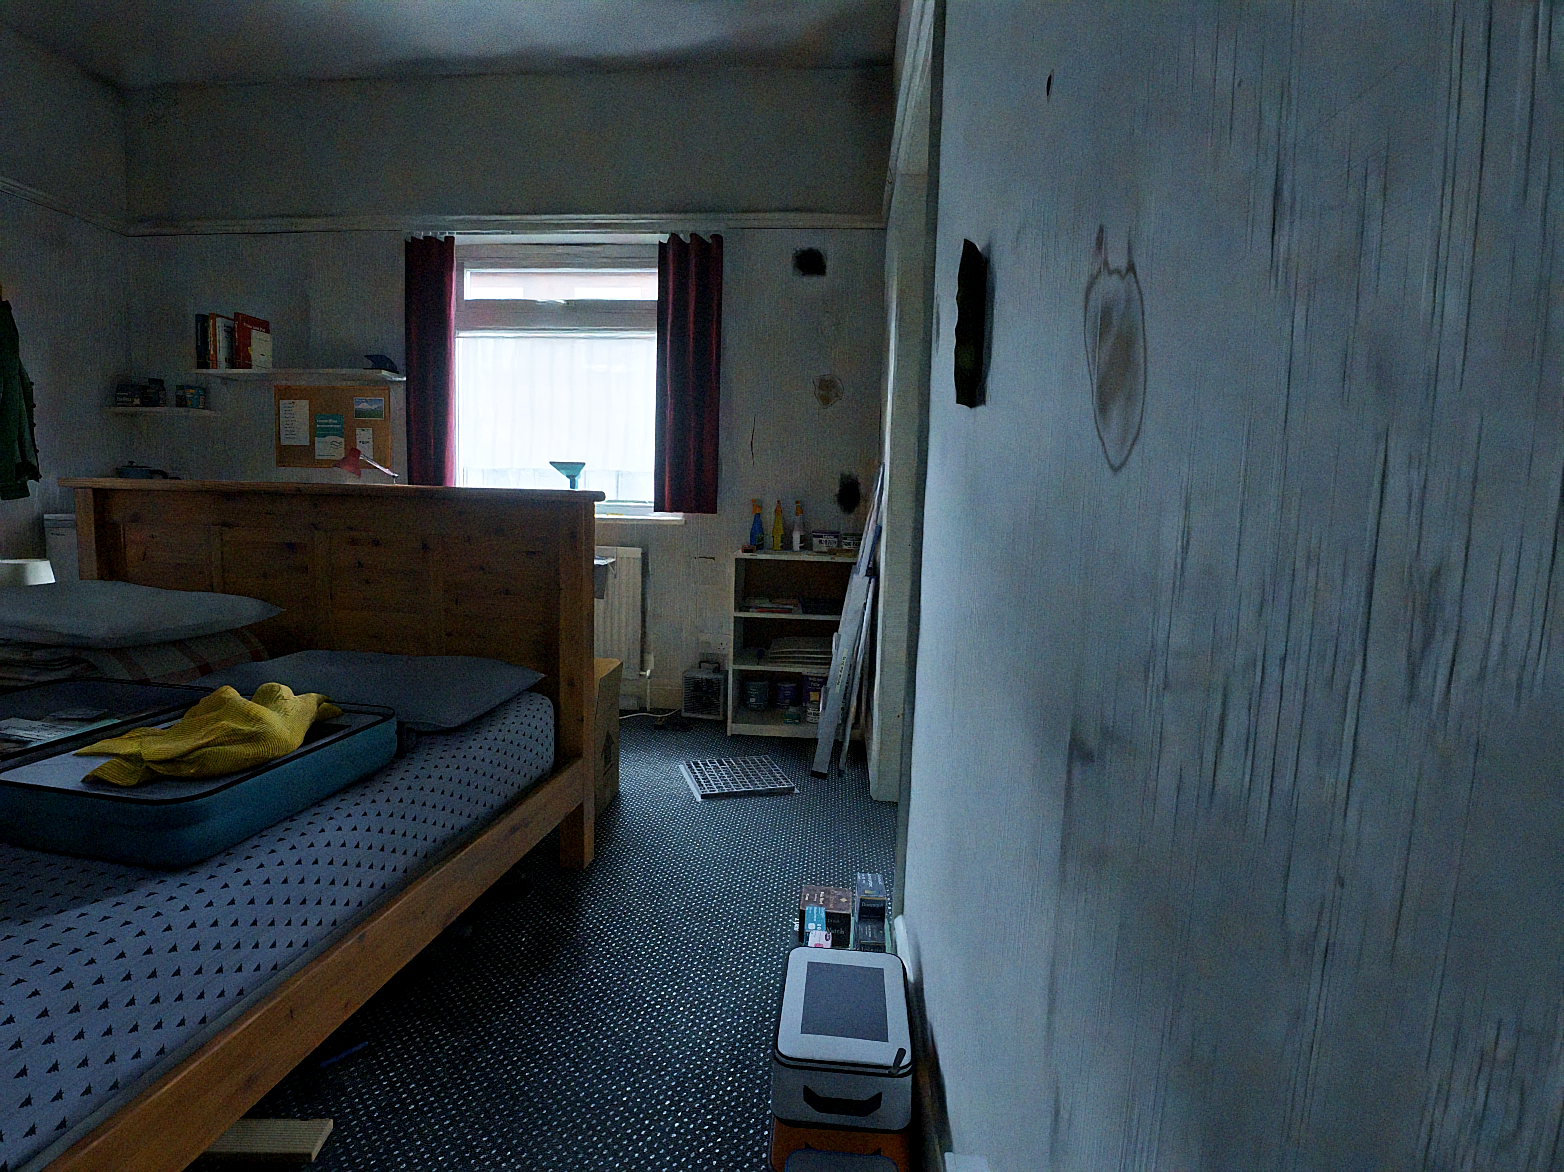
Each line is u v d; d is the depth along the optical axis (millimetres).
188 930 937
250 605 1952
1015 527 748
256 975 1040
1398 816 227
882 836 2326
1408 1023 218
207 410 3600
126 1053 853
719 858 2154
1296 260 291
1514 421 191
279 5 2930
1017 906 679
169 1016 907
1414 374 227
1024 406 728
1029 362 714
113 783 1035
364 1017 1445
